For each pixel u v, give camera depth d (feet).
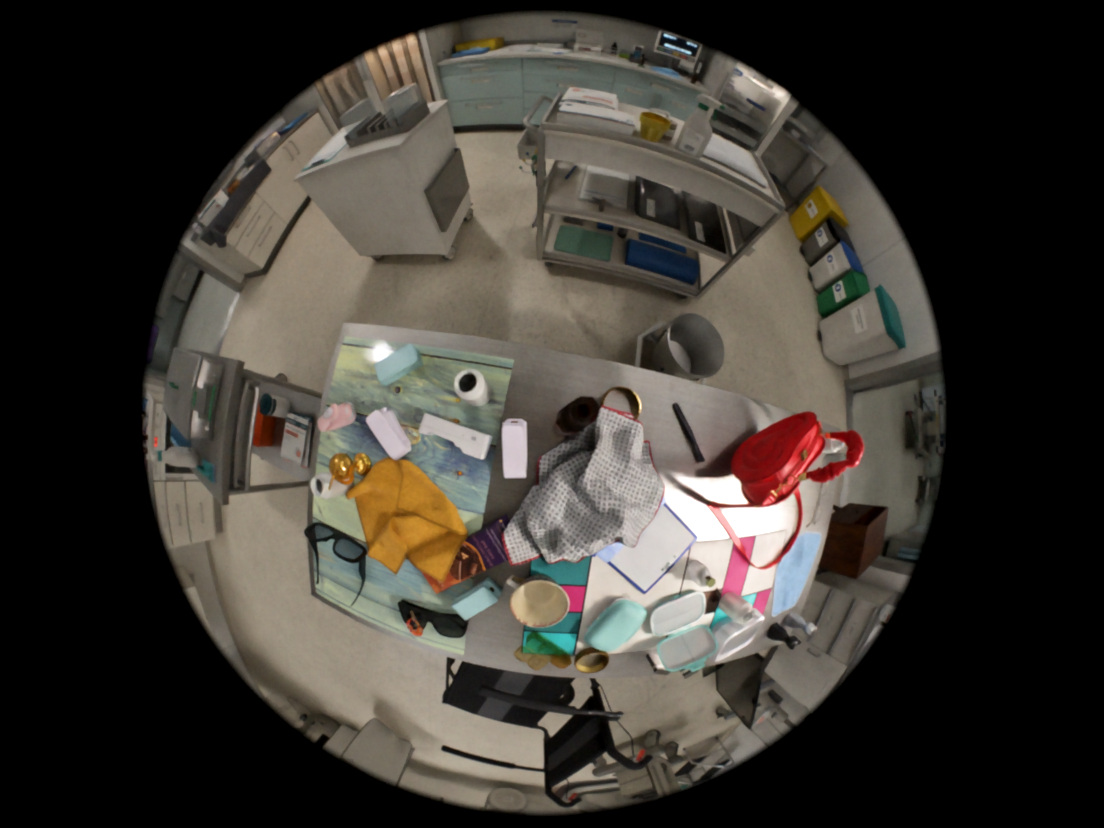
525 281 4.818
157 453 0.800
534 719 2.270
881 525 2.378
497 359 1.591
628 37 2.048
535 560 1.458
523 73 3.308
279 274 4.881
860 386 4.303
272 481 4.241
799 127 2.334
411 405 1.551
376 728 2.999
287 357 4.588
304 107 2.264
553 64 2.954
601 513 1.270
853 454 0.657
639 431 1.446
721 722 3.469
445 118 2.369
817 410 4.660
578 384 1.586
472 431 1.425
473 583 1.436
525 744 3.517
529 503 1.417
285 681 3.230
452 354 1.591
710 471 1.538
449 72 3.059
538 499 1.341
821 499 1.516
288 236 5.068
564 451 1.475
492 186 5.155
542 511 1.301
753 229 2.632
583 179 3.316
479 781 3.005
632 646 1.382
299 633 3.726
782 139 3.429
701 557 1.465
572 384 1.586
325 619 3.878
